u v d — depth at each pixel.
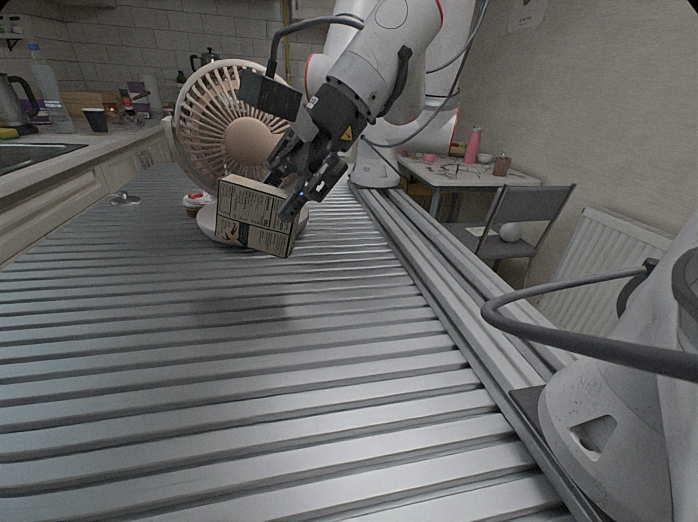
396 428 0.316
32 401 0.314
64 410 0.301
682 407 0.095
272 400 0.322
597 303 1.312
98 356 0.359
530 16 1.696
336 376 0.353
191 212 0.708
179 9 1.915
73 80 1.910
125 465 0.262
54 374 0.338
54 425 0.298
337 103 0.357
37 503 0.236
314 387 0.347
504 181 1.592
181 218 0.718
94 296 0.459
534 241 1.749
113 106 1.618
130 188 0.880
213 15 1.959
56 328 0.394
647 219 1.196
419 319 0.454
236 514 0.237
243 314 0.437
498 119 1.987
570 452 0.229
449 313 0.419
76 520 0.233
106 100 1.703
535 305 1.767
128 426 0.291
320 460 0.274
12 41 1.458
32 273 0.495
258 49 2.091
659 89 1.136
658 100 1.141
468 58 2.269
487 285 0.463
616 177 1.299
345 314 0.459
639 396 0.195
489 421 0.315
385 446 0.287
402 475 0.267
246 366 0.358
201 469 0.262
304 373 0.355
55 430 0.284
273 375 0.350
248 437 0.288
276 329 0.414
